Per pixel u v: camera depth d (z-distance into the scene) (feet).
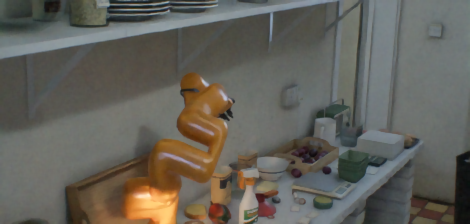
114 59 7.475
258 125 10.728
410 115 16.525
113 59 7.460
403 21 16.163
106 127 7.528
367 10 16.430
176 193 6.302
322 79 12.730
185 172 6.063
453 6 15.544
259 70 10.480
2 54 4.675
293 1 8.679
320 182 9.963
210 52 9.173
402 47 16.295
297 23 10.332
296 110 11.910
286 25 11.065
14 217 6.539
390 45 16.325
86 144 7.283
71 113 7.012
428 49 16.007
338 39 12.986
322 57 12.572
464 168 14.488
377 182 10.393
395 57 16.365
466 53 15.607
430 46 15.971
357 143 11.598
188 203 9.258
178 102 8.685
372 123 16.928
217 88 6.937
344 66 16.793
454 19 15.589
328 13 12.510
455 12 15.548
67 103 6.939
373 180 10.412
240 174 8.348
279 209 9.185
